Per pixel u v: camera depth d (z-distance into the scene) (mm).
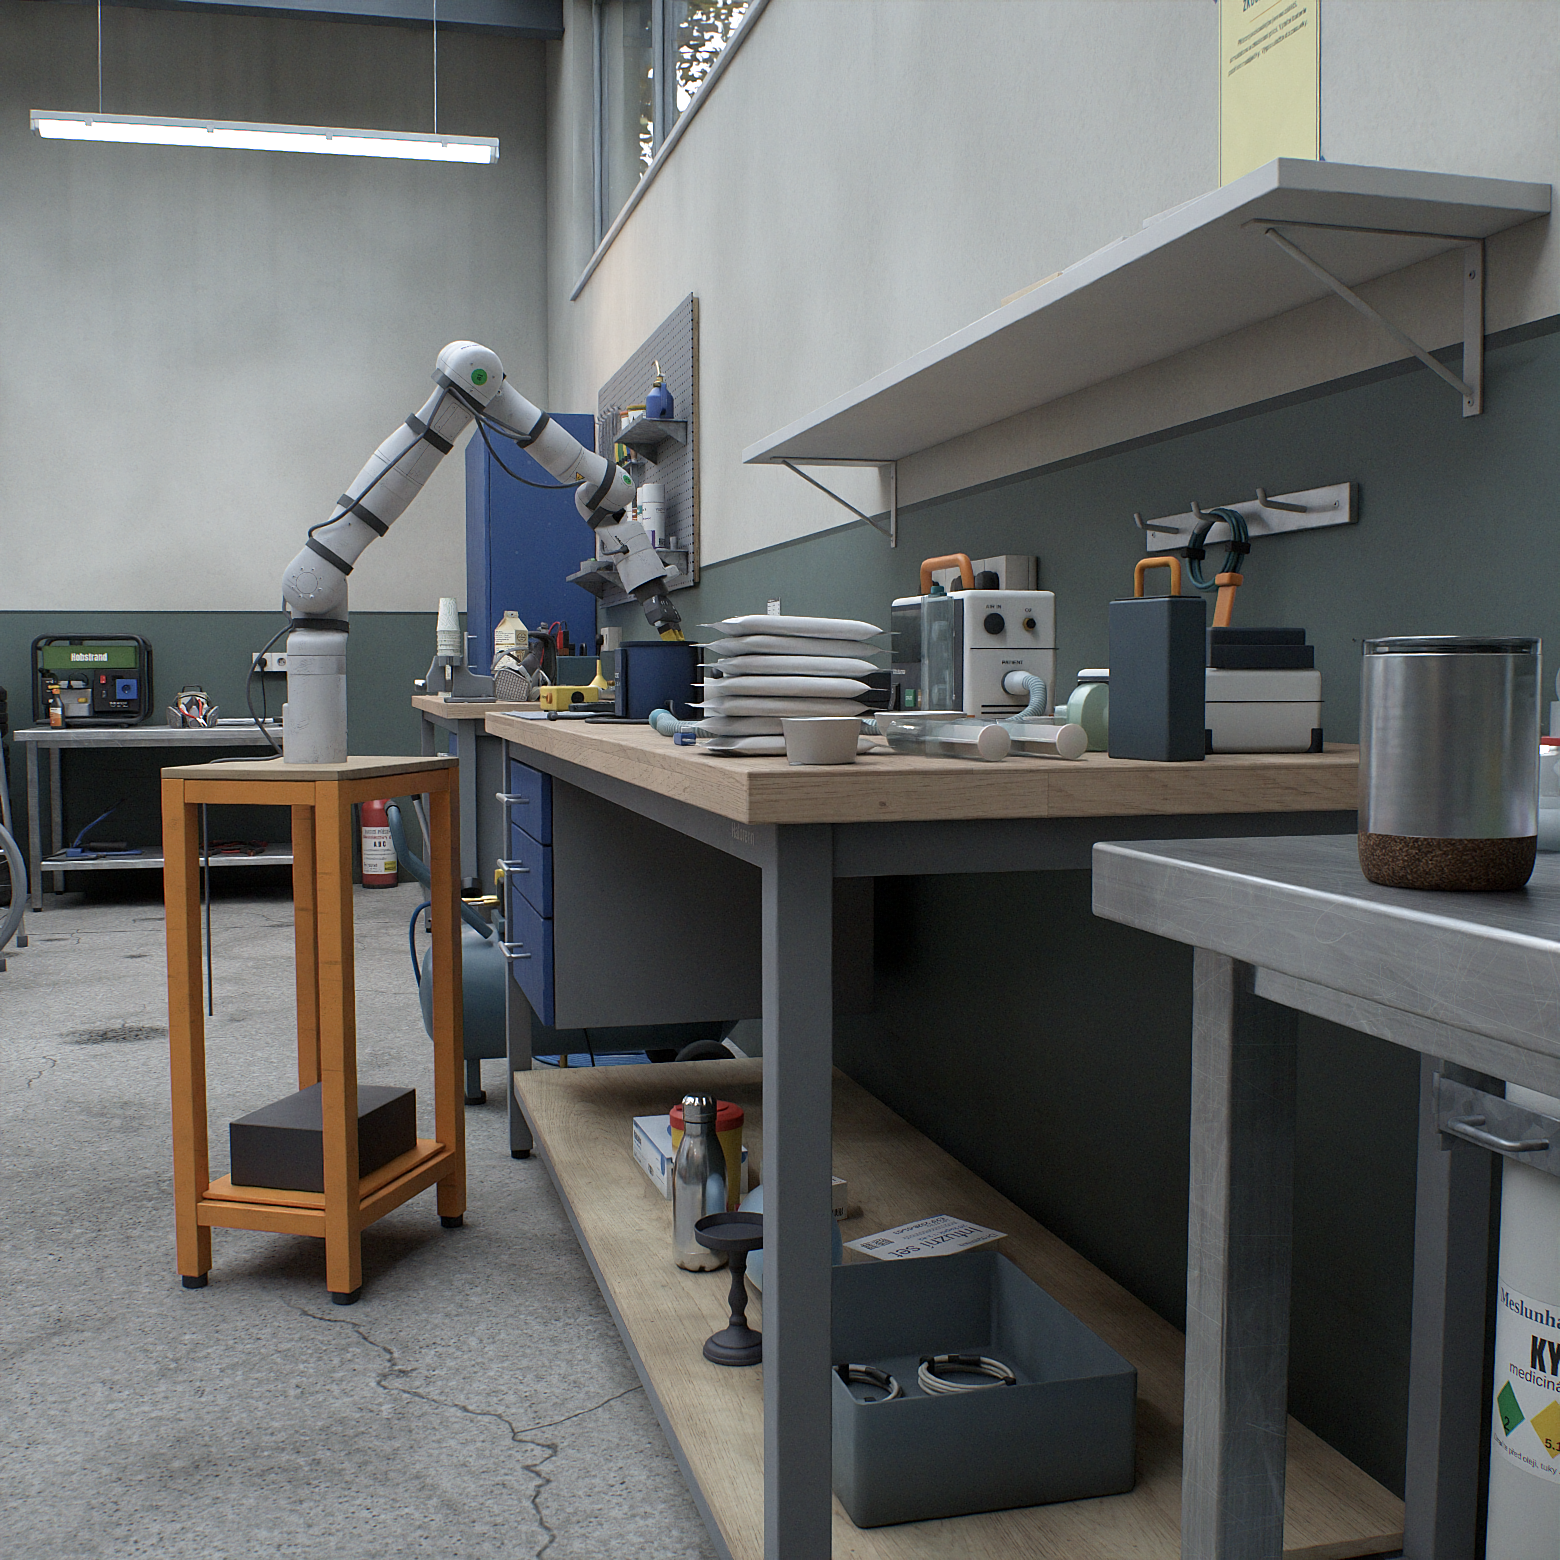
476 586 6863
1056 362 2113
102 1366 2336
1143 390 2141
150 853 7261
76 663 7150
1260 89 1849
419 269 7768
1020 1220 2423
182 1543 1852
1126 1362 1618
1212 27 1948
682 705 2502
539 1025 3711
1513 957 583
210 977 2787
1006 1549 1499
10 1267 2729
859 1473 1533
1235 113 1902
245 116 7536
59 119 5488
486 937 3711
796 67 3679
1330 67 1720
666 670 2487
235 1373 2318
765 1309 1345
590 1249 2363
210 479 7601
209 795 2578
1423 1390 1490
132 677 7183
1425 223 1448
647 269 5433
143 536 7545
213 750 7678
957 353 2055
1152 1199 2158
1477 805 688
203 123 5600
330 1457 2067
